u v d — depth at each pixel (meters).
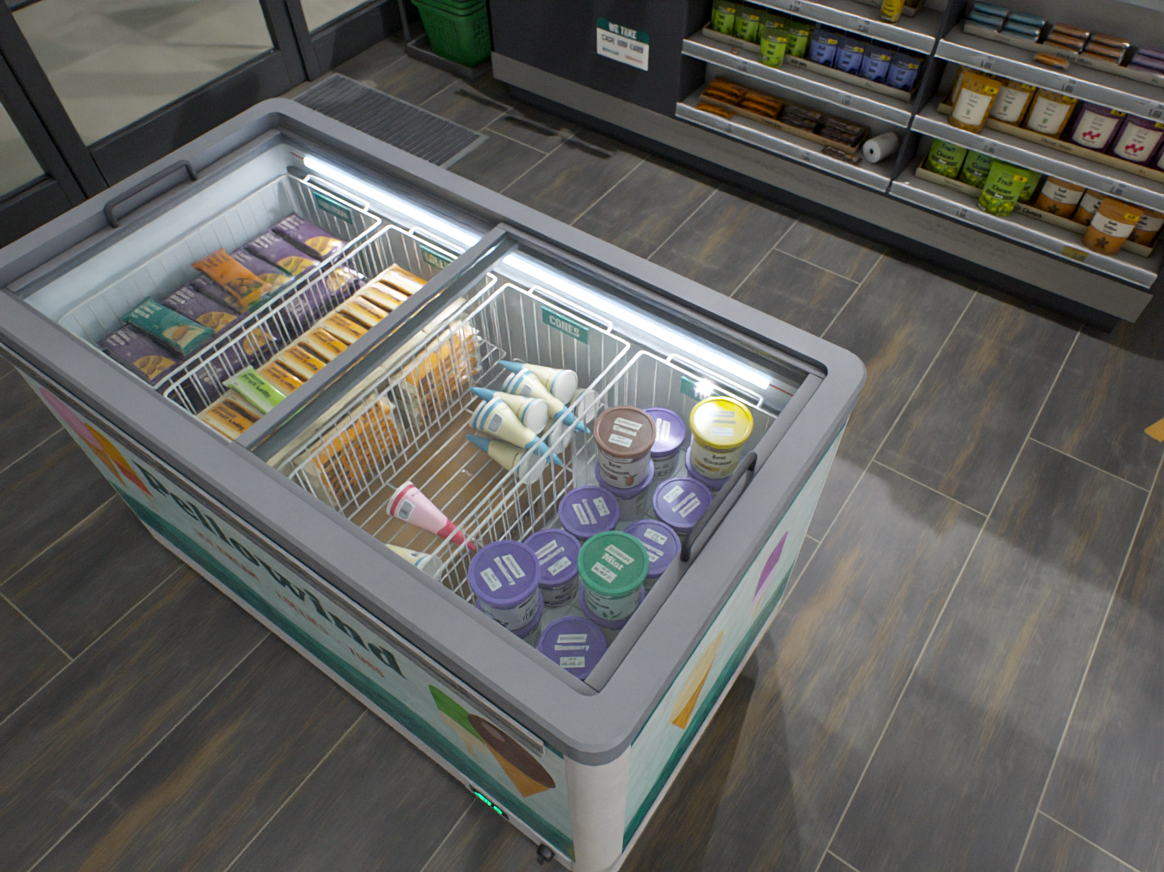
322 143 1.632
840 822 1.626
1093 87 2.011
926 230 2.508
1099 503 2.078
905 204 2.495
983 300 2.533
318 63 3.331
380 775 1.686
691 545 1.014
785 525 1.228
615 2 2.630
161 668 1.829
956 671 1.812
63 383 1.264
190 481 1.178
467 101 3.248
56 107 2.619
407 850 1.600
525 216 1.446
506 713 0.984
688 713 1.293
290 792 1.667
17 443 2.218
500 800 1.446
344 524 1.074
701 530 1.022
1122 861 1.583
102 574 1.974
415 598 0.995
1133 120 2.091
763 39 2.457
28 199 2.662
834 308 2.516
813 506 1.428
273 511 1.073
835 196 2.617
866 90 2.408
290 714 1.764
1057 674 1.807
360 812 1.643
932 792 1.659
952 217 2.434
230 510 1.168
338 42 3.364
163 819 1.639
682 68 2.665
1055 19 2.117
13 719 1.763
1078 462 2.156
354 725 1.749
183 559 1.870
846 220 2.712
